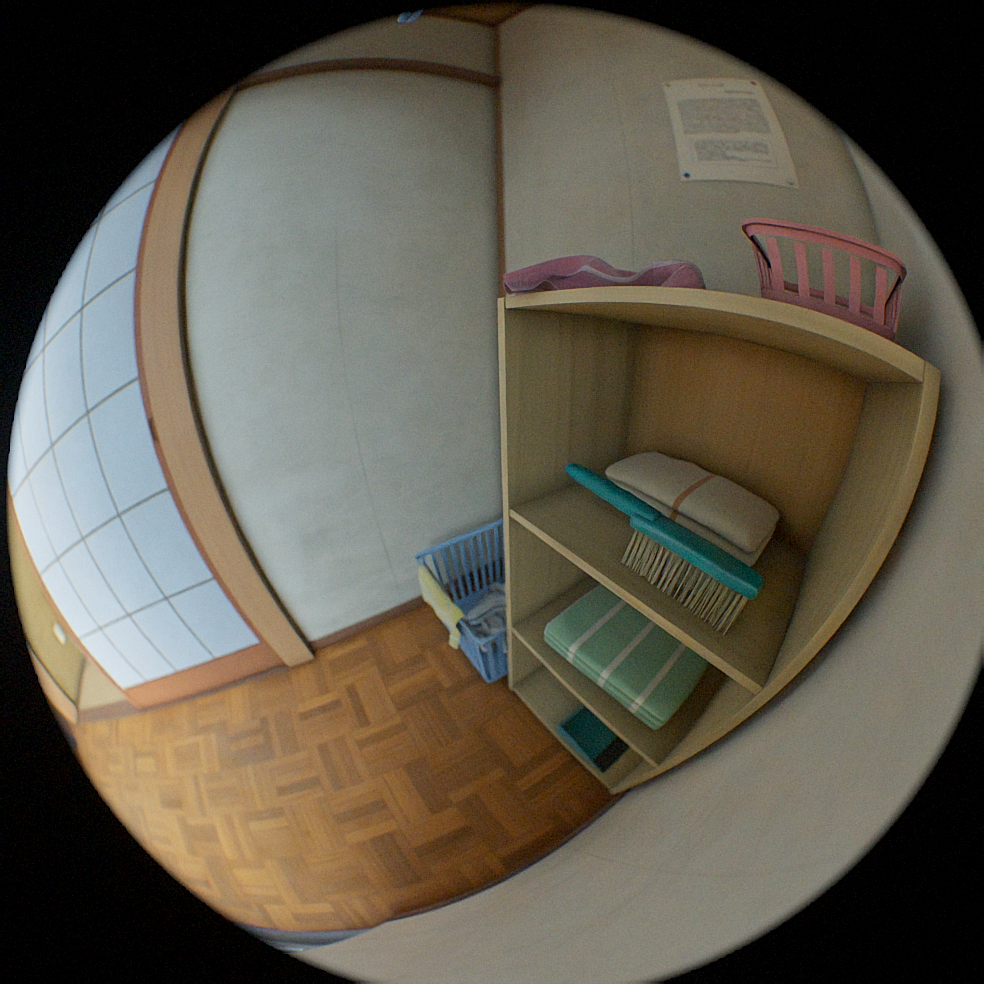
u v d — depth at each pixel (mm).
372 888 234
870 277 103
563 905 96
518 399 382
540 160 413
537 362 374
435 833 407
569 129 309
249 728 532
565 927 56
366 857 312
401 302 606
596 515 432
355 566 831
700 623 257
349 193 386
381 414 707
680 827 127
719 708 289
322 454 655
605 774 515
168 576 450
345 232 441
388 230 493
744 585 222
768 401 321
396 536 879
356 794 463
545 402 410
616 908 59
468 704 729
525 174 466
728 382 365
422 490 870
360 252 488
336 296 512
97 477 238
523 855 363
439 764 572
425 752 598
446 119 348
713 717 280
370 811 430
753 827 57
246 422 507
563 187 423
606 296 210
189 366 363
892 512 78
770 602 262
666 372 448
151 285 186
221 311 362
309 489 666
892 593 73
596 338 414
